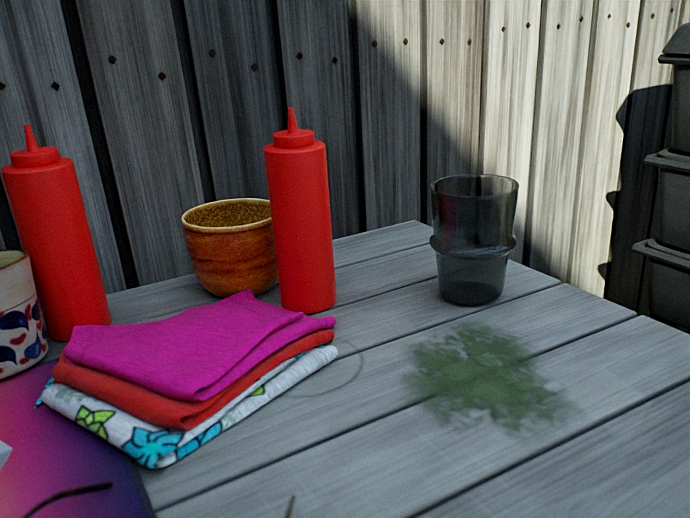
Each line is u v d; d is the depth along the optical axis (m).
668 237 0.999
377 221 0.929
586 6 1.001
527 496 0.362
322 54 0.801
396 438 0.415
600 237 1.211
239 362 0.470
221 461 0.404
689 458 0.385
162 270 0.787
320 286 0.582
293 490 0.376
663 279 1.021
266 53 0.764
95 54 0.672
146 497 0.374
